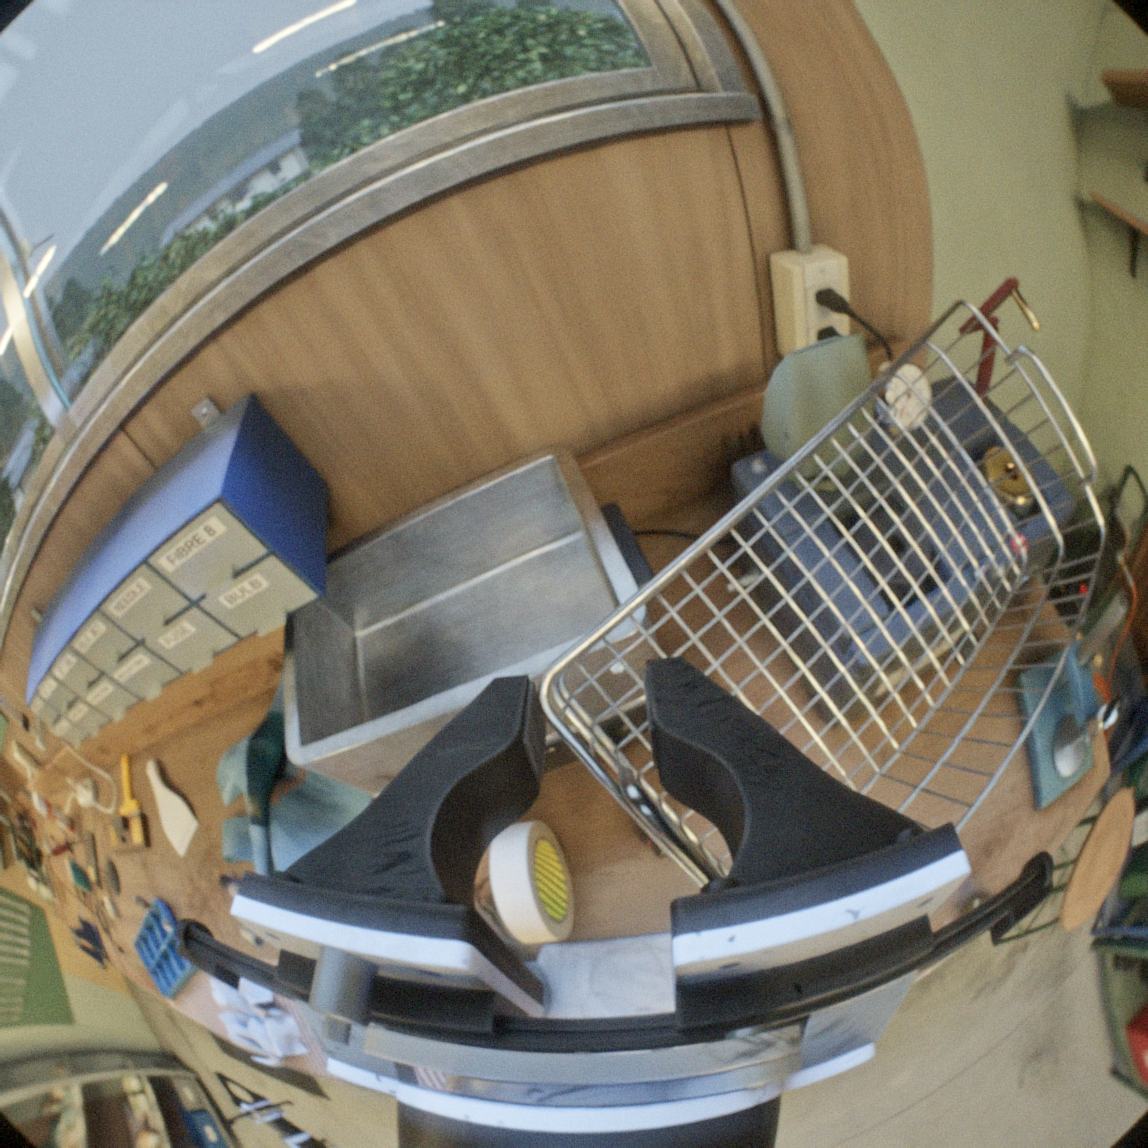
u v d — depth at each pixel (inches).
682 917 2.10
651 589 4.84
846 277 16.06
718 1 5.51
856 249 16.86
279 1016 14.28
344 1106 27.75
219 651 15.94
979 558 12.71
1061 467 43.04
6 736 19.07
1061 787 11.06
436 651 19.47
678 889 16.19
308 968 2.26
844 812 2.76
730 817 3.52
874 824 2.60
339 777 14.92
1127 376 18.68
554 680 6.18
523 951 15.91
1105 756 10.56
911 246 16.82
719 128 11.97
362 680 19.67
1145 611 26.02
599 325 17.64
